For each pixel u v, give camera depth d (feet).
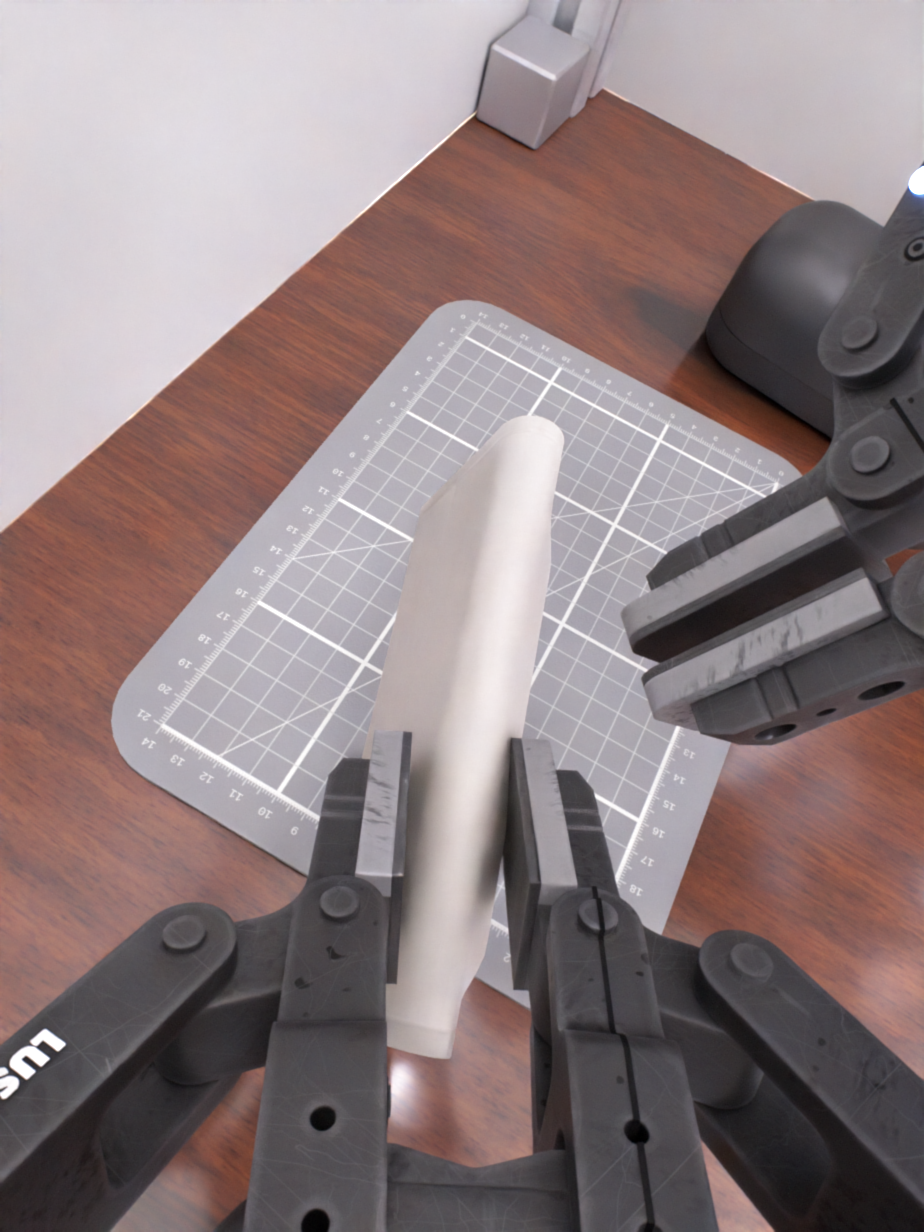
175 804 0.778
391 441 1.011
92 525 0.896
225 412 0.998
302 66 0.894
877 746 0.948
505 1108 0.712
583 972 0.328
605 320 1.197
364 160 1.128
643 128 1.444
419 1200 0.253
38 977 0.694
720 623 0.436
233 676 0.836
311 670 0.854
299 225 1.070
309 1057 0.271
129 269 0.826
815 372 1.098
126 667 0.831
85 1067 0.280
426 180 1.270
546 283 1.211
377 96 1.066
